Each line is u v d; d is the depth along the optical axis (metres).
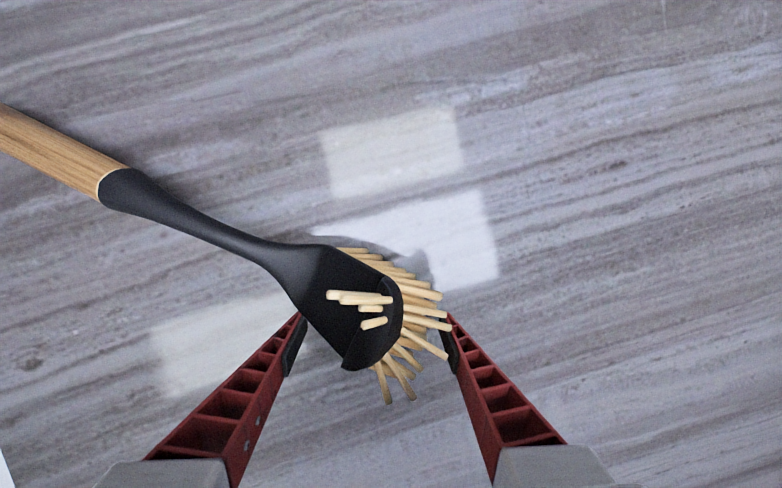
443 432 0.186
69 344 0.162
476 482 0.192
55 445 0.167
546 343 0.187
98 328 0.163
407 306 0.117
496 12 0.165
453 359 0.114
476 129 0.170
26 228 0.155
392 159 0.168
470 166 0.172
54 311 0.160
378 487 0.186
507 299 0.182
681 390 0.198
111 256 0.160
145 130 0.155
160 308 0.165
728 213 0.189
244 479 0.178
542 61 0.170
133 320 0.164
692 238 0.188
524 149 0.174
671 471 0.204
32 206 0.154
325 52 0.159
